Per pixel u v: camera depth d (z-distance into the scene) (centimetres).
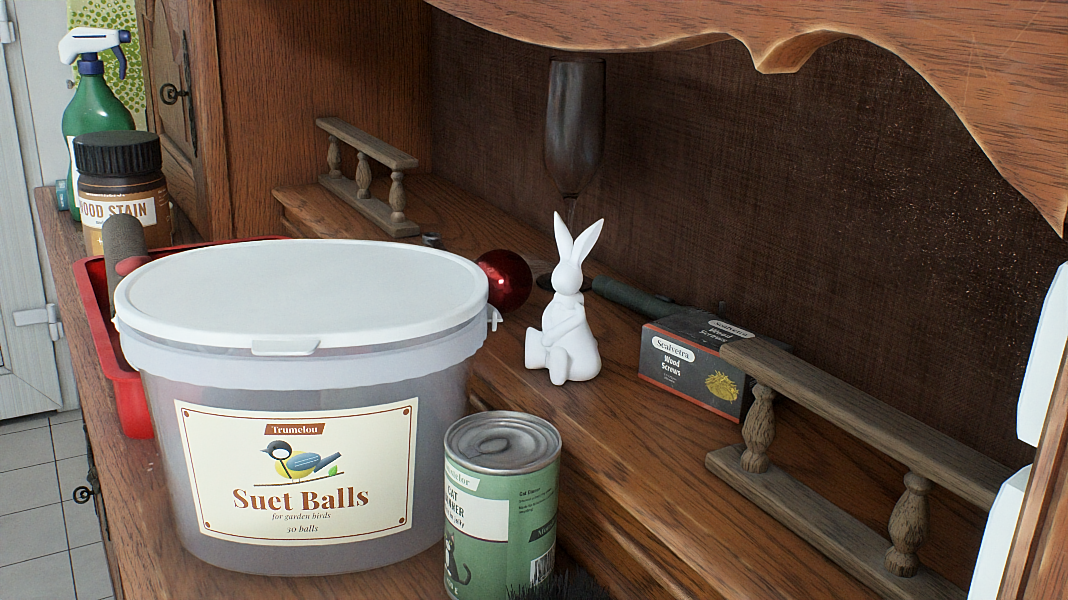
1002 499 28.9
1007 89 21.8
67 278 111.5
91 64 126.2
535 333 68.8
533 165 104.0
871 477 57.2
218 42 109.3
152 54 143.0
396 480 59.5
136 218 102.0
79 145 106.3
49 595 182.2
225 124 112.9
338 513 59.0
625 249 90.5
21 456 229.8
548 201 102.3
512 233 103.3
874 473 57.7
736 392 62.4
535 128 102.4
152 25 141.6
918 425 45.5
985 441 58.5
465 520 55.9
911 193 60.6
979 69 22.4
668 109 81.4
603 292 84.1
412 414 58.1
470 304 58.5
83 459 229.6
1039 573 23.0
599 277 84.9
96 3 152.2
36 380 243.6
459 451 56.4
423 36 122.3
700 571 48.8
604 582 58.7
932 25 23.3
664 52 80.7
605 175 91.6
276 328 54.1
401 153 100.0
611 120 89.3
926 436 44.4
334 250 68.2
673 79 80.2
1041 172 21.4
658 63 81.6
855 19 25.4
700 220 79.8
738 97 73.4
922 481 44.3
